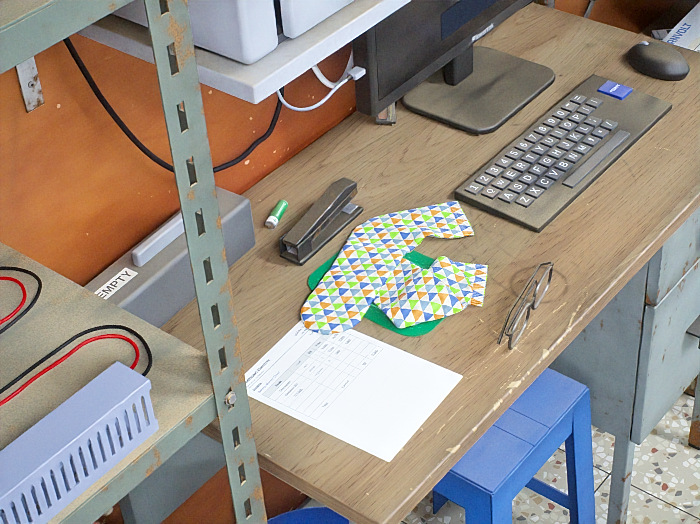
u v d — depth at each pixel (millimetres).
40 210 1449
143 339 1201
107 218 1540
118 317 1233
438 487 1756
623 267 1553
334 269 1571
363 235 1621
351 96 1850
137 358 1182
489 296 1527
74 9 857
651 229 1607
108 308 1245
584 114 1793
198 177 1015
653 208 1640
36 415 1137
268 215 1680
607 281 1535
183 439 1135
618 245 1587
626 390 1875
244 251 1610
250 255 1617
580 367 1913
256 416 1397
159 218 1615
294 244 1578
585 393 1820
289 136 1768
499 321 1492
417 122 1830
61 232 1488
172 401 1140
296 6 1031
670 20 2561
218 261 1075
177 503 1807
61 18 851
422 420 1375
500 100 1837
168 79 948
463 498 1731
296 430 1377
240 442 1203
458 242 1611
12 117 1368
